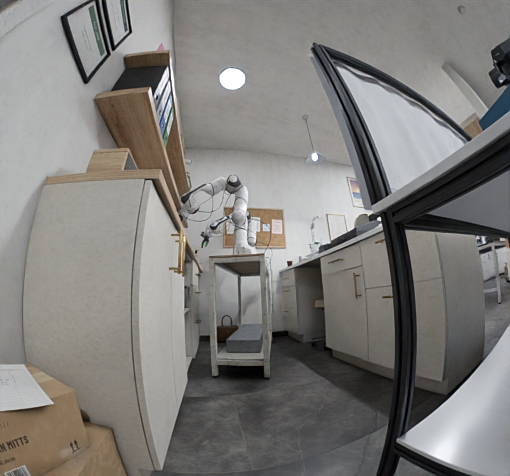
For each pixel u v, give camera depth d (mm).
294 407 775
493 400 153
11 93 181
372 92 667
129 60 708
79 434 173
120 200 442
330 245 1756
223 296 2573
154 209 515
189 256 1462
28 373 186
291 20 1240
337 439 478
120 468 212
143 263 433
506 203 303
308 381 1068
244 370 1346
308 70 1818
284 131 2842
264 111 2460
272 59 1701
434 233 681
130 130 801
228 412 752
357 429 508
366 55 1500
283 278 2530
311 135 2912
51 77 302
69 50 317
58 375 284
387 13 934
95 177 443
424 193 283
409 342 296
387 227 382
